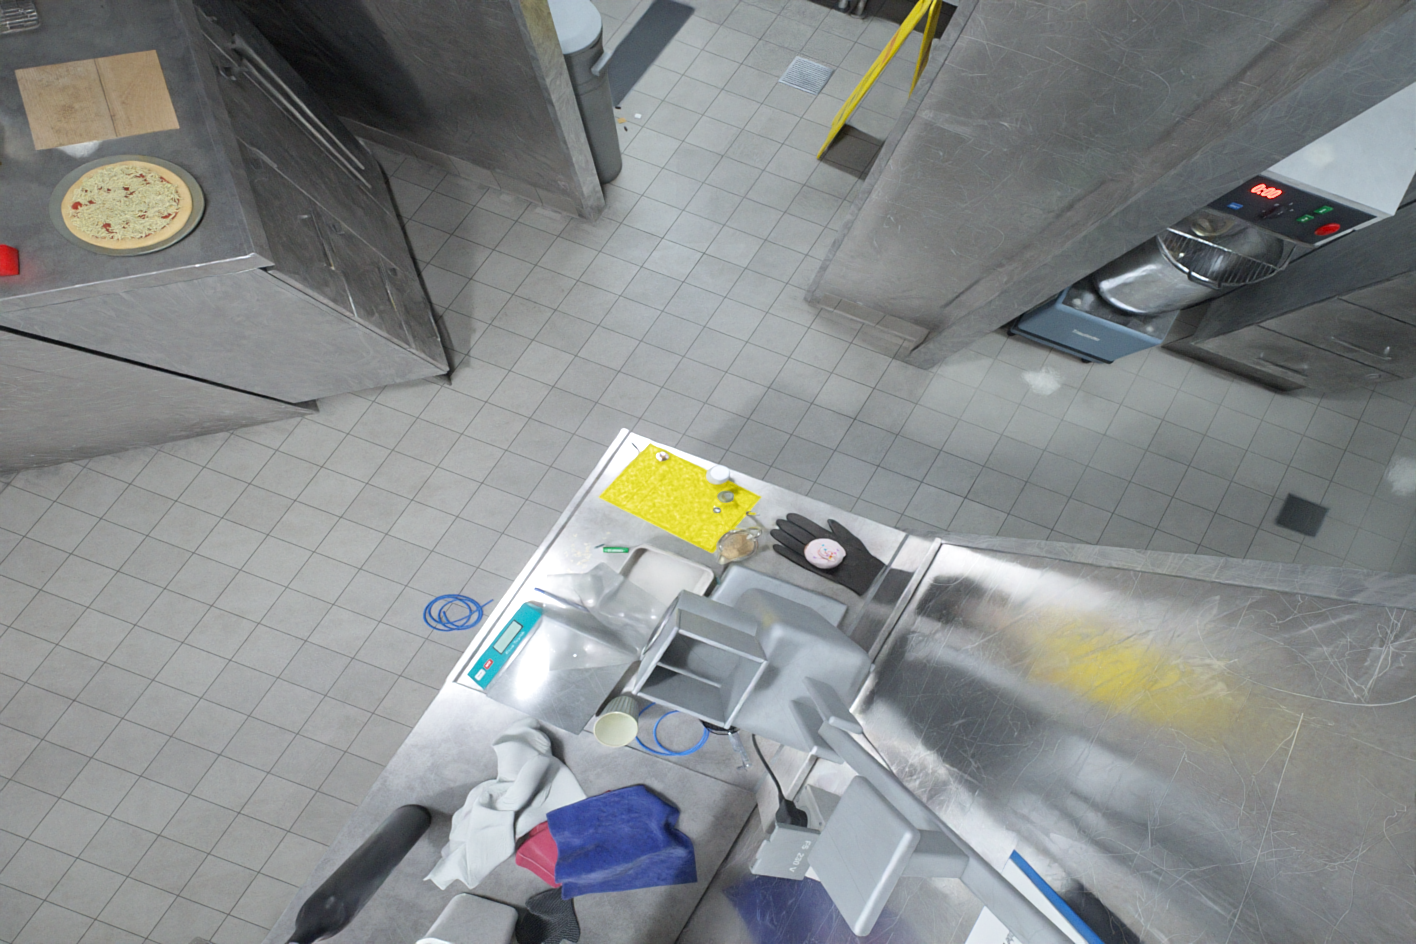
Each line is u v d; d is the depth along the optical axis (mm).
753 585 803
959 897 409
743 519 876
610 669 777
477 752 810
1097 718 395
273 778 1604
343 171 1432
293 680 1644
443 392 1788
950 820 462
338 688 1647
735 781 820
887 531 884
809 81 2010
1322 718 280
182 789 1589
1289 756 282
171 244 889
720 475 775
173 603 1660
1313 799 264
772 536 861
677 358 1840
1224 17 692
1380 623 282
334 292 1133
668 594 846
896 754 584
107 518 1686
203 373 1300
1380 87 624
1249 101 751
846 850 274
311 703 1638
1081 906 329
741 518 871
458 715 816
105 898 1542
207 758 1604
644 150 1943
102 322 998
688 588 849
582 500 867
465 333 1820
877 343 1880
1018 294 1258
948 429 1848
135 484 1704
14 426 1350
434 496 1740
